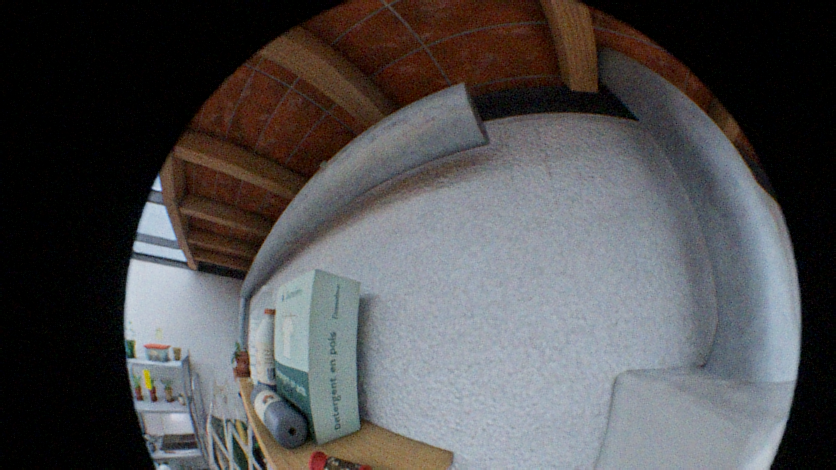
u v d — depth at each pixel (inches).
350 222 14.94
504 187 9.44
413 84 7.72
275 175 11.96
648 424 3.20
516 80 7.10
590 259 7.55
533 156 8.78
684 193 4.63
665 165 4.98
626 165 6.37
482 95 8.55
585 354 7.46
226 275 33.58
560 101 7.47
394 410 11.17
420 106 5.82
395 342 11.38
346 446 8.15
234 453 21.96
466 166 10.52
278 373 9.84
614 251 7.05
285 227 13.58
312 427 7.52
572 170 7.81
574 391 7.52
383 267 12.31
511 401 8.59
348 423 9.62
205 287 24.91
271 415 5.96
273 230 14.60
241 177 8.03
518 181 9.12
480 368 9.34
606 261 7.22
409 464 7.74
